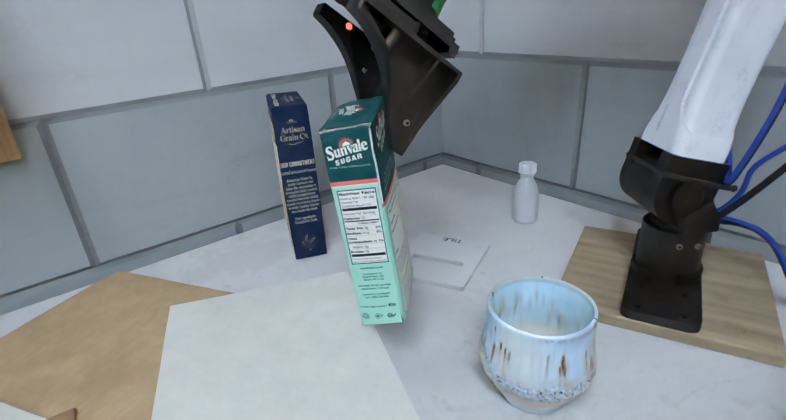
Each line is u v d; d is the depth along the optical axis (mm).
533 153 816
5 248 578
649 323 463
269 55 707
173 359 472
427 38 400
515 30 768
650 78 629
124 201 645
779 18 400
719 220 461
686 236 479
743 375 413
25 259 595
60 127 576
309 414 406
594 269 557
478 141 907
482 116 880
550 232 678
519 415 391
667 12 590
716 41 411
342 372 449
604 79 678
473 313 520
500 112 844
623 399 398
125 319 541
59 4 540
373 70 412
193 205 705
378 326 511
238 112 704
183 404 417
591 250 597
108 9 569
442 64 363
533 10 732
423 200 815
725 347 434
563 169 779
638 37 625
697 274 500
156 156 653
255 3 672
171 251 706
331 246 685
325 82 778
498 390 417
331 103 800
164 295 585
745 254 563
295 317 530
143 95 620
